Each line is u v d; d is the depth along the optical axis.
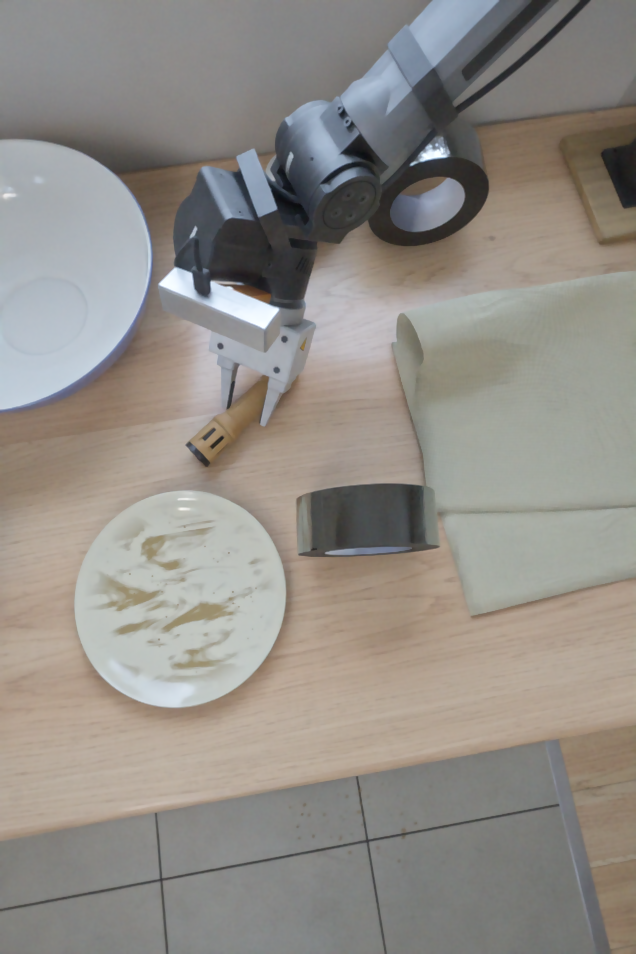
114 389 0.550
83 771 0.466
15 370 0.531
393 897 1.091
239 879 1.097
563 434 0.535
